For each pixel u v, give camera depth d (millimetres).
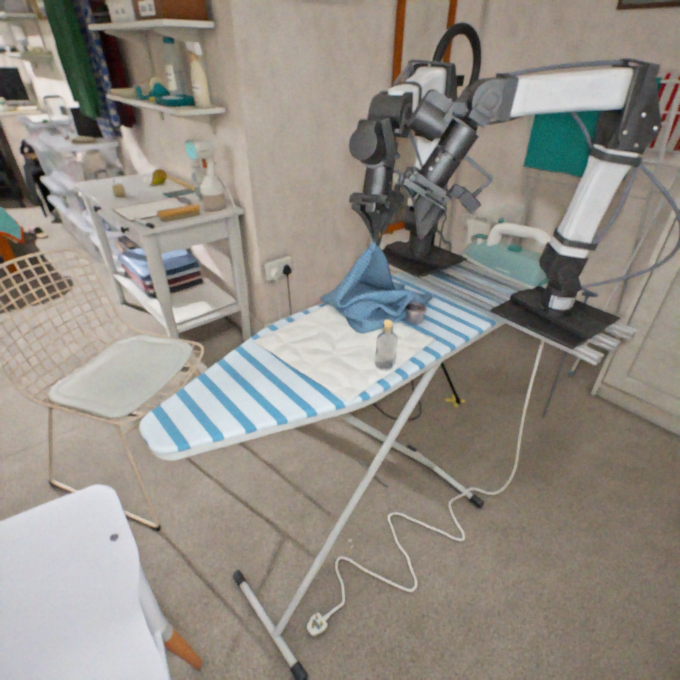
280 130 1925
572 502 1592
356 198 861
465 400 2050
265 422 722
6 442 1829
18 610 704
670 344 1774
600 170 784
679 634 1244
